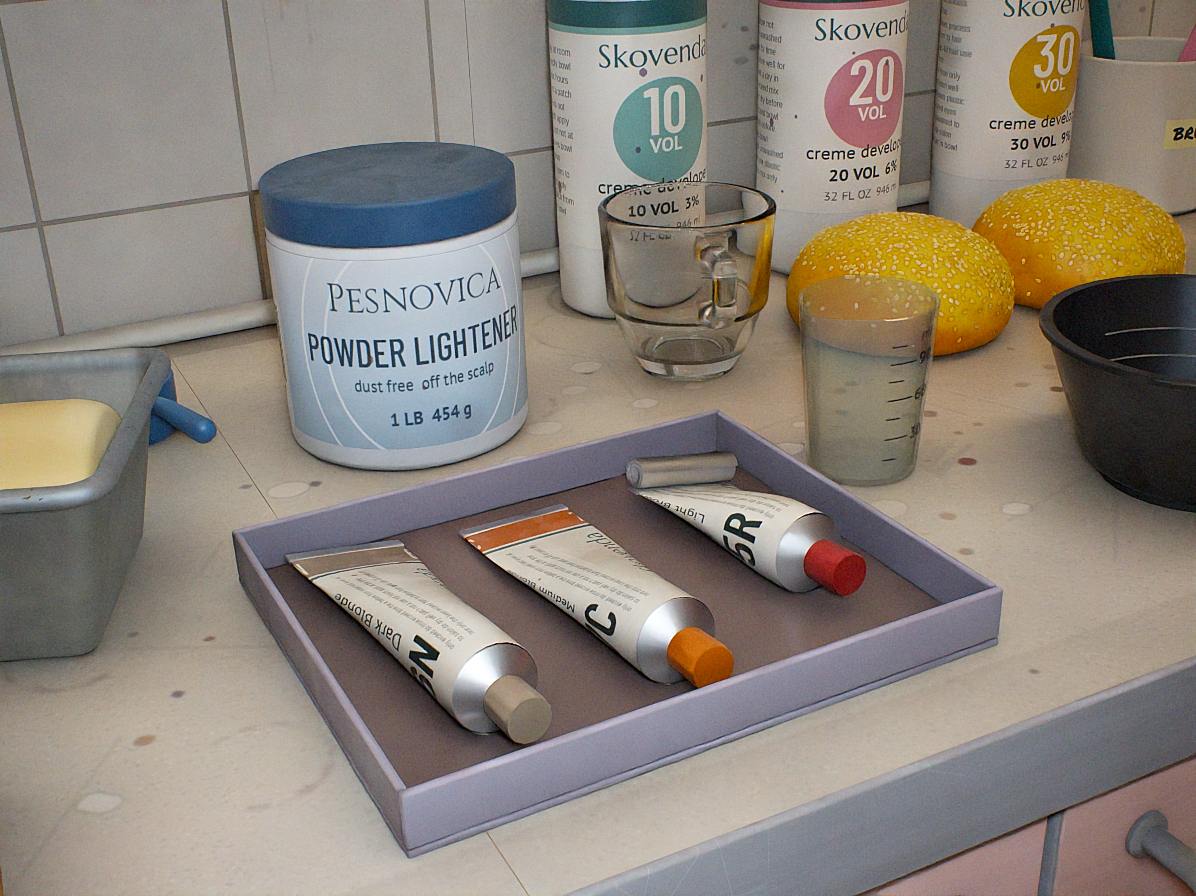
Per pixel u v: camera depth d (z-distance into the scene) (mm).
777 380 689
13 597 468
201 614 510
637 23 703
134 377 551
